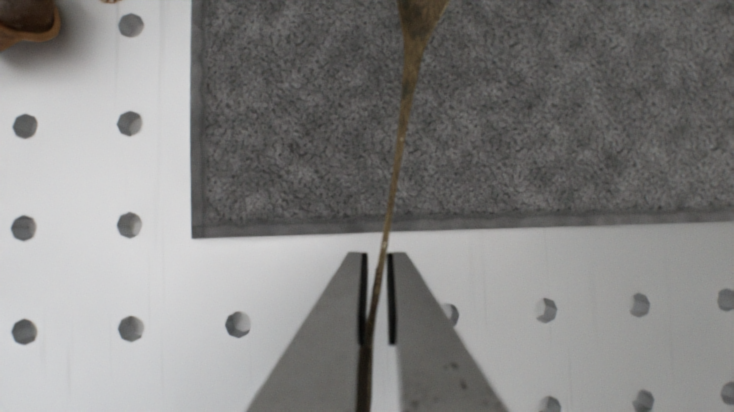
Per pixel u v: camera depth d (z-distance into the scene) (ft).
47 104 0.652
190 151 0.649
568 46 0.696
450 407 0.261
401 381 0.283
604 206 0.686
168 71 0.666
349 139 0.665
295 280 0.663
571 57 0.695
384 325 0.668
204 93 0.654
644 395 0.713
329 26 0.672
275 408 0.261
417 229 0.665
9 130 0.646
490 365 0.675
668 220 0.692
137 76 0.663
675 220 0.693
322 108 0.665
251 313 0.656
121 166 0.654
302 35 0.669
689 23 0.712
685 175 0.698
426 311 0.353
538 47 0.692
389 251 0.674
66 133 0.651
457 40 0.684
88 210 0.648
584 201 0.684
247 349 0.653
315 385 0.279
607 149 0.691
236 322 0.692
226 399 0.647
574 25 0.698
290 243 0.665
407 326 0.335
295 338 0.323
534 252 0.689
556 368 0.682
